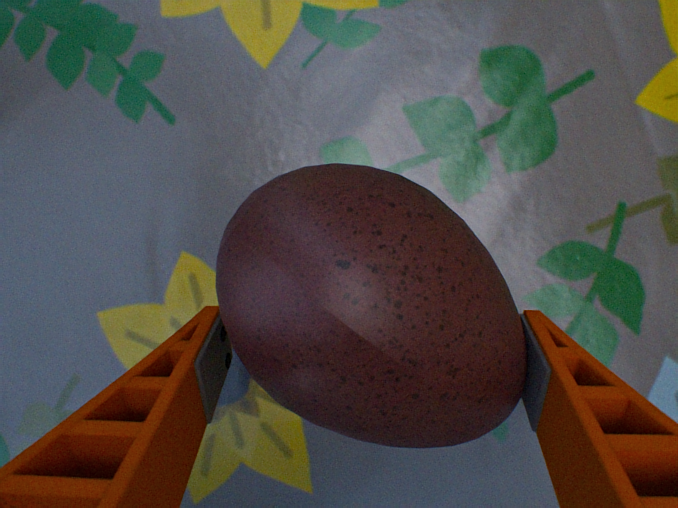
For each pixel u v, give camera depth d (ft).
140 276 0.497
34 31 0.493
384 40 0.471
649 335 0.466
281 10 0.476
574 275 0.469
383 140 0.475
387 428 0.319
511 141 0.467
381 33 0.471
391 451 0.488
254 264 0.310
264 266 0.305
